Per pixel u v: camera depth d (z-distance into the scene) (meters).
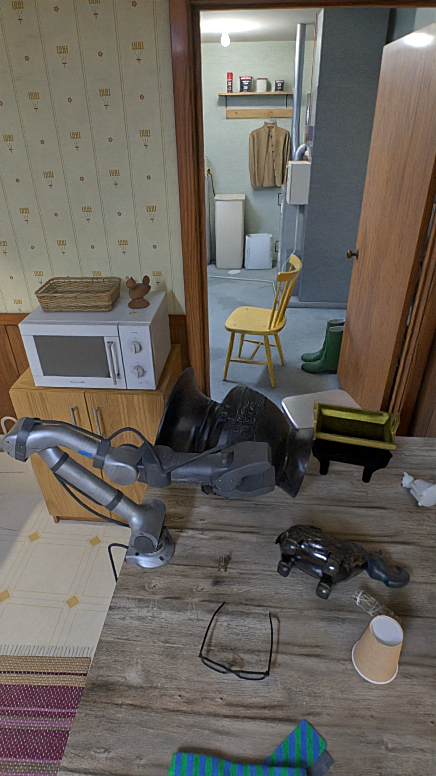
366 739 0.730
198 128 1.568
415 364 1.941
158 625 0.913
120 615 0.933
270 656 0.829
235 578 1.006
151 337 1.528
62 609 1.728
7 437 0.867
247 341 3.394
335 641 0.877
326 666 0.836
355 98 3.417
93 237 1.764
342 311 4.303
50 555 1.948
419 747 0.716
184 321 1.923
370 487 1.244
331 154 3.650
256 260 5.456
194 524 1.143
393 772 0.688
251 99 4.870
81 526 2.088
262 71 4.716
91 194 1.674
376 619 0.809
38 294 1.548
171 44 1.384
